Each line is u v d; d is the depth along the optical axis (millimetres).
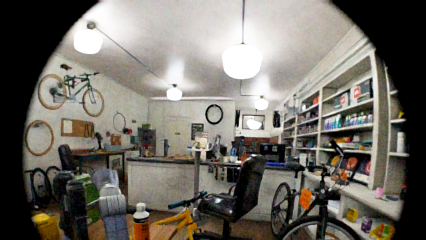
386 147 1395
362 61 1604
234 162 2876
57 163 3146
